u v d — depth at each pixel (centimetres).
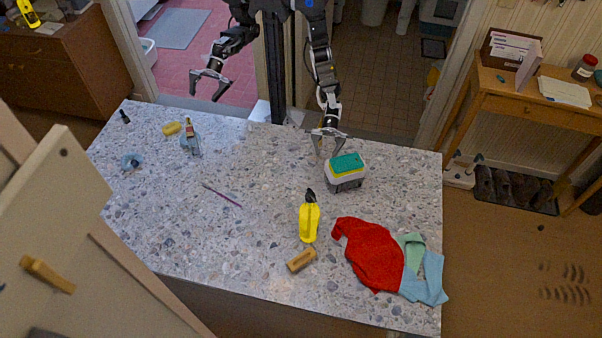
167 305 57.4
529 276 178.5
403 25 301.7
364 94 262.5
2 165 24.8
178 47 298.2
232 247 113.7
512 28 149.2
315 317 168.2
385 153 137.0
